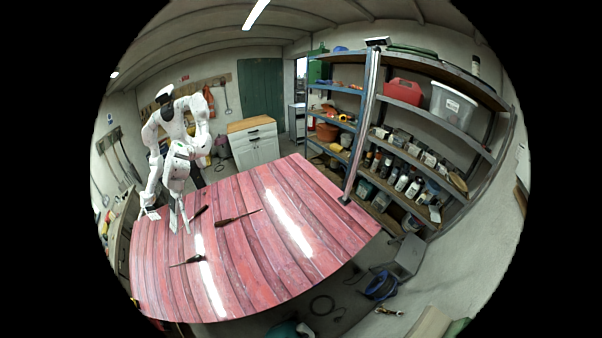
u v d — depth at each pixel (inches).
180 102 15.88
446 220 27.69
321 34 46.79
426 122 32.65
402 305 14.08
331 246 18.55
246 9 14.81
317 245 18.72
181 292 6.30
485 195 9.63
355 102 56.53
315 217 23.07
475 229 9.15
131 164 21.23
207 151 21.38
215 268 12.95
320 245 18.72
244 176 31.25
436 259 18.54
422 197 33.07
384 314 15.68
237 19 21.73
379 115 49.07
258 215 22.65
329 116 56.03
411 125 38.68
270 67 84.16
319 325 20.00
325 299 28.57
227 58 59.43
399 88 26.66
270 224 21.39
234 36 38.75
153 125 12.80
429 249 26.81
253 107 97.02
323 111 63.76
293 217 22.90
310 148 107.15
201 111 19.51
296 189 28.56
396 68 31.61
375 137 39.77
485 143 12.00
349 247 18.27
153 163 16.93
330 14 27.03
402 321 8.24
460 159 24.05
